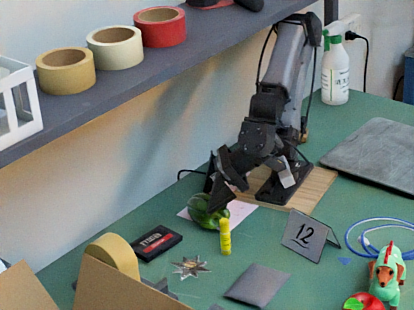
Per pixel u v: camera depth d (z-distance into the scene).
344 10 2.507
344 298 1.584
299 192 1.897
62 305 1.622
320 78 2.508
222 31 1.616
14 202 1.703
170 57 1.520
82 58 1.459
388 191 1.899
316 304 1.575
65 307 1.616
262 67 2.255
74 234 1.869
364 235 1.757
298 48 1.795
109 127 1.860
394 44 2.828
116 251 1.565
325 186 1.911
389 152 1.993
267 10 1.702
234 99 2.197
